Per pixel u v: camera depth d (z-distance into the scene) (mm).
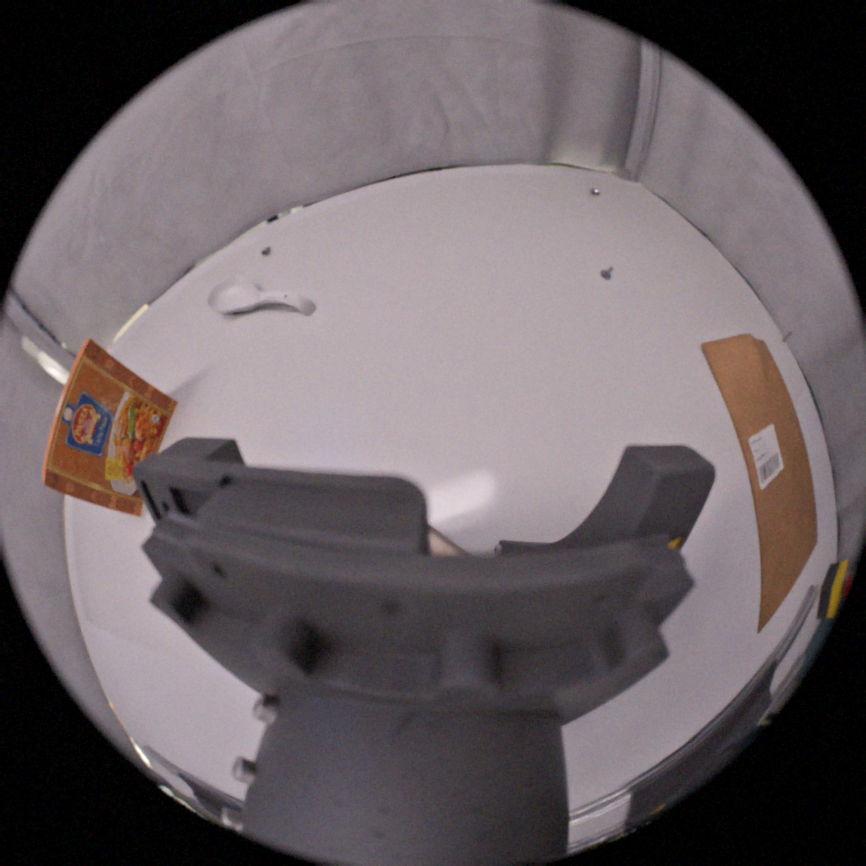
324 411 190
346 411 188
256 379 208
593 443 164
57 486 72
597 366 183
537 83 174
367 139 264
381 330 210
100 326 276
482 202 280
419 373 193
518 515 154
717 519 132
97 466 121
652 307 201
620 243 239
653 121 167
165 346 255
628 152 284
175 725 81
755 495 126
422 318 211
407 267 236
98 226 117
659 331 191
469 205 278
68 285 137
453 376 190
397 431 179
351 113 211
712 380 169
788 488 115
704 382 170
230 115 132
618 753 72
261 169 252
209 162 187
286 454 181
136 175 108
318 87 147
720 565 118
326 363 205
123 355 283
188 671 119
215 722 98
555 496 156
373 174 328
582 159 339
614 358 184
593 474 157
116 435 143
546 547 79
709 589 114
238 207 292
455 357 195
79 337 243
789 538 96
